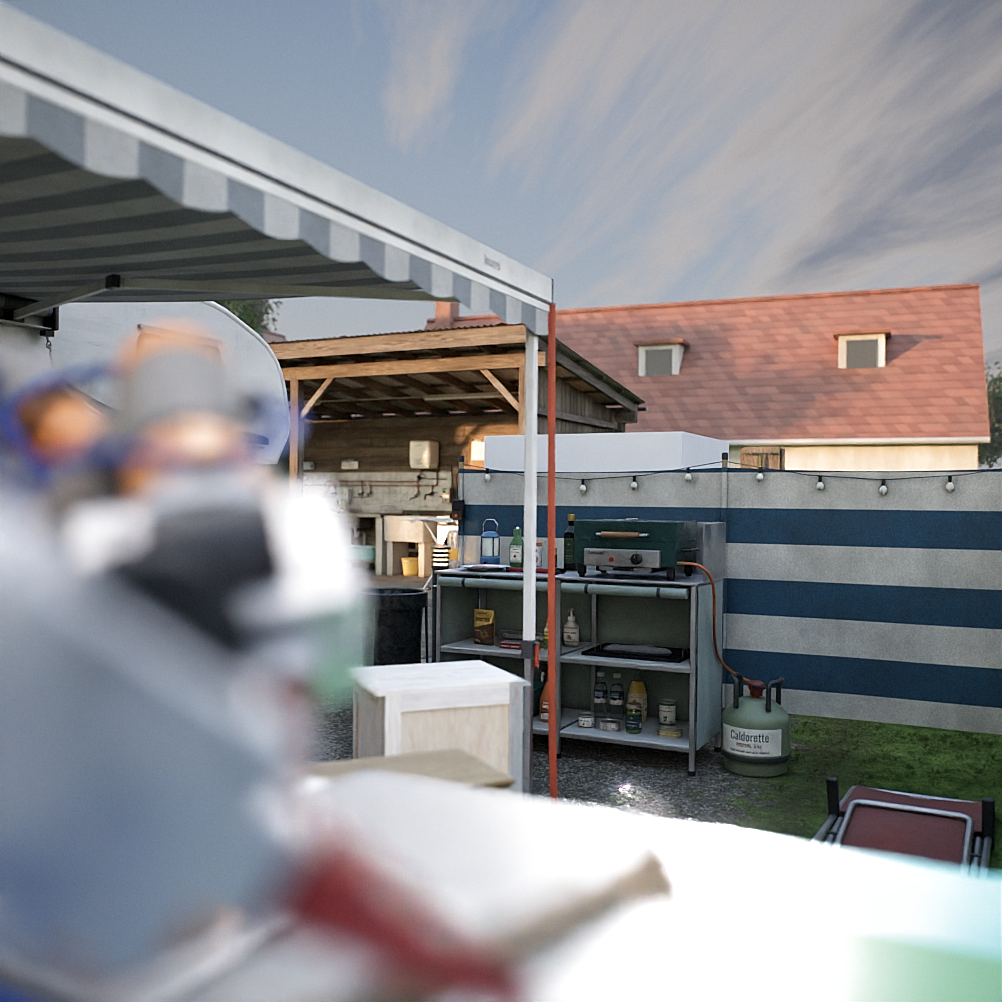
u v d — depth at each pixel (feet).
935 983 2.038
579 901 0.928
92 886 0.639
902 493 14.378
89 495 1.643
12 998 1.941
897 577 14.406
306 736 1.171
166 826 0.657
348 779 3.500
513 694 9.005
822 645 14.939
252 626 0.762
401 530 45.697
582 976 2.067
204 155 5.924
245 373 18.318
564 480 16.773
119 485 1.632
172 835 0.659
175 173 5.726
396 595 15.819
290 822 0.739
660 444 16.827
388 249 7.772
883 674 14.540
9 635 0.618
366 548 46.888
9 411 2.154
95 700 0.638
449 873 2.633
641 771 13.514
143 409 1.557
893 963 2.128
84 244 9.397
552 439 10.603
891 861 2.736
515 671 16.167
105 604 0.699
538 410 35.528
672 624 14.986
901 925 2.320
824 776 13.311
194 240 9.079
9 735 0.619
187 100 5.790
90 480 1.639
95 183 7.367
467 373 40.533
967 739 15.397
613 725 14.140
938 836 10.359
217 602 0.752
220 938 2.164
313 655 1.246
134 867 0.649
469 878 2.599
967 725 14.001
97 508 1.646
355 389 44.190
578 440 17.500
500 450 18.192
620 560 13.735
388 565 46.233
